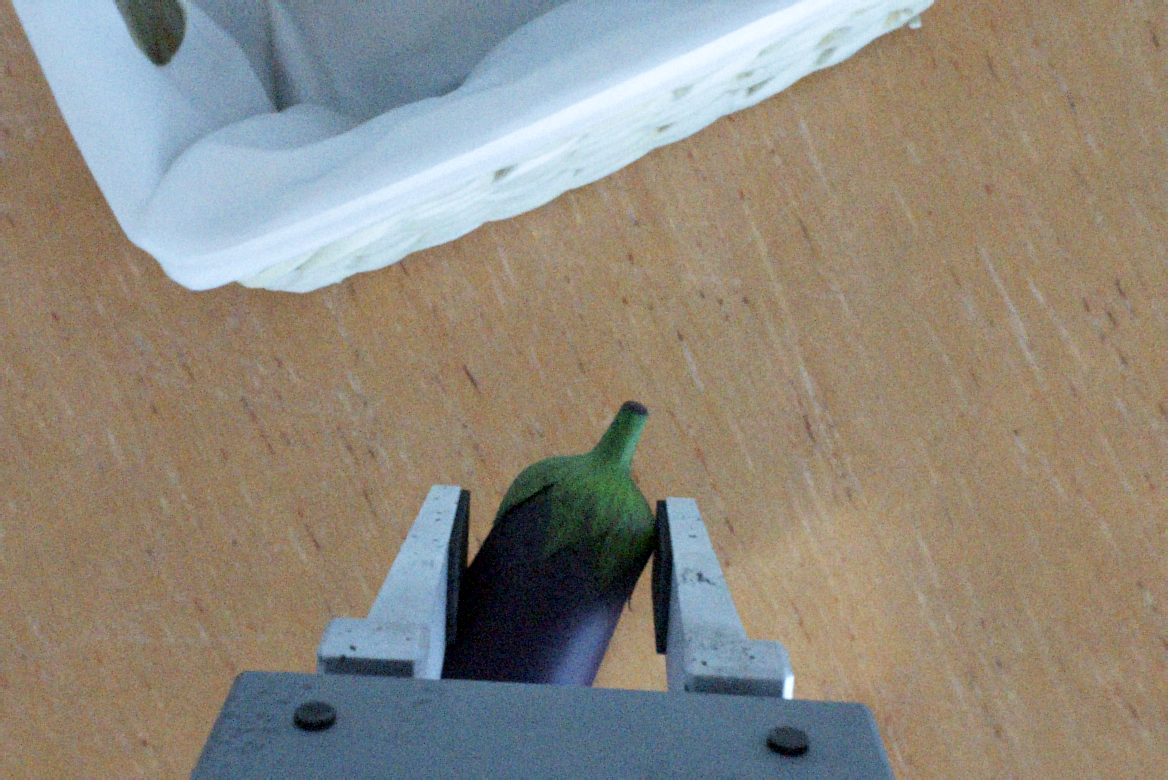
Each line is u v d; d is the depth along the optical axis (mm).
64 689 492
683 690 259
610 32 361
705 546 315
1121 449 495
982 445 495
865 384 496
